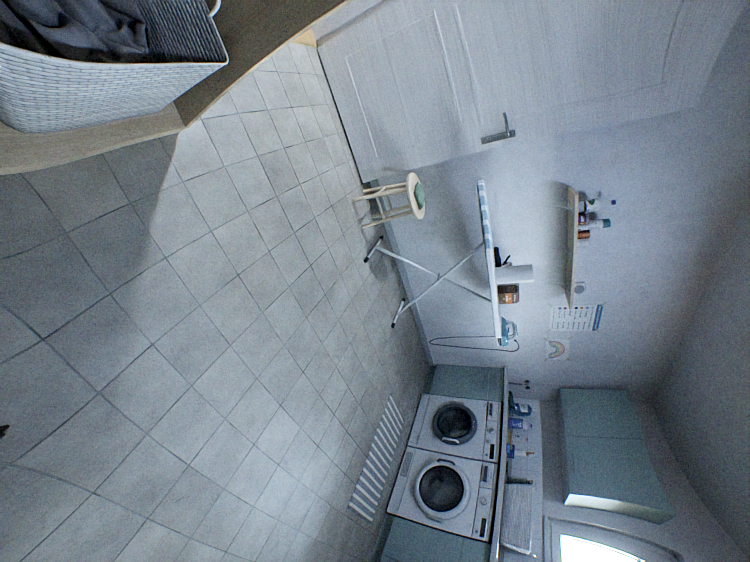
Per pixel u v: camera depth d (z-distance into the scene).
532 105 1.270
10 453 0.424
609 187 1.428
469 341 2.647
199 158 0.882
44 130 0.438
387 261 2.258
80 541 0.488
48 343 0.487
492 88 1.306
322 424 1.372
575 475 1.759
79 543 0.486
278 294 1.188
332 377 1.485
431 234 2.138
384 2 1.277
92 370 0.565
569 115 1.217
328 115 1.627
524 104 1.285
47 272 0.496
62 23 0.408
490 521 1.579
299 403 1.241
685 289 1.506
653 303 1.667
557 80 1.154
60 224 0.523
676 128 1.106
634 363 2.002
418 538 1.643
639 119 1.163
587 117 1.183
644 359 1.938
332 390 1.475
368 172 1.882
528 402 2.759
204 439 0.818
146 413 0.671
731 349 1.259
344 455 1.516
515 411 2.558
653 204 1.353
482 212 1.447
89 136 0.526
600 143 1.324
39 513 0.447
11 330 0.436
